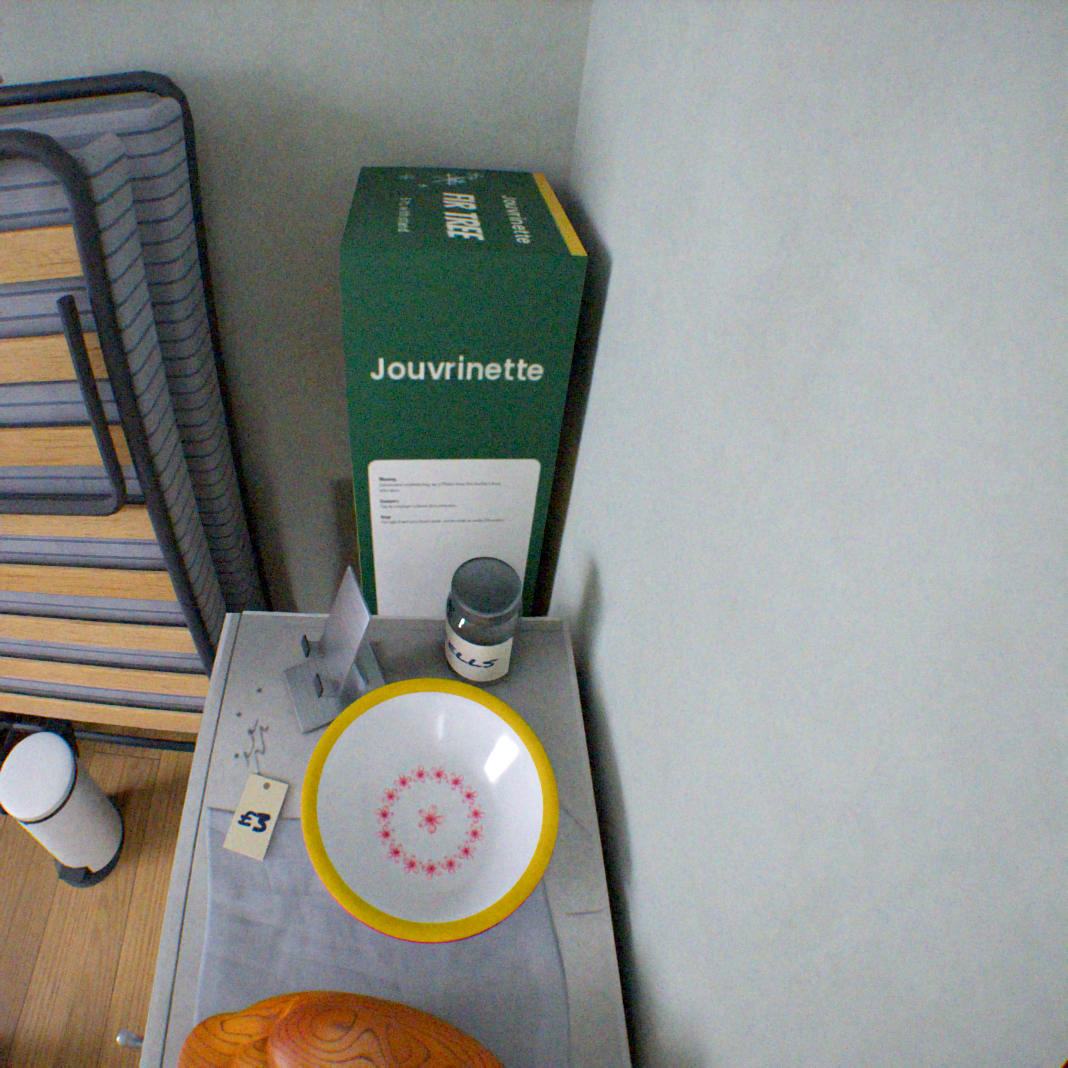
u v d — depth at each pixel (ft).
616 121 1.892
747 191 1.053
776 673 0.968
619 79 1.840
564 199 2.701
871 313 0.728
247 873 1.571
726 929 1.058
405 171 2.393
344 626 1.866
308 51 2.194
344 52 2.216
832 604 0.823
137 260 1.828
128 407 1.882
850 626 0.778
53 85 1.891
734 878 1.051
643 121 1.623
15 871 3.525
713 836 1.156
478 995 1.436
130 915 3.523
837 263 0.797
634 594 1.730
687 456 1.371
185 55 2.118
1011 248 0.491
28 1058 2.825
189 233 2.251
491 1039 1.362
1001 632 0.517
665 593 1.492
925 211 0.609
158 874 3.754
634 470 1.751
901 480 0.681
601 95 2.072
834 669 0.809
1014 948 0.457
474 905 1.485
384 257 1.838
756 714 1.026
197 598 2.610
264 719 1.907
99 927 3.421
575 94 2.405
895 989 0.602
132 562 2.418
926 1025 0.546
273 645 2.099
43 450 1.960
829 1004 0.721
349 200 2.623
